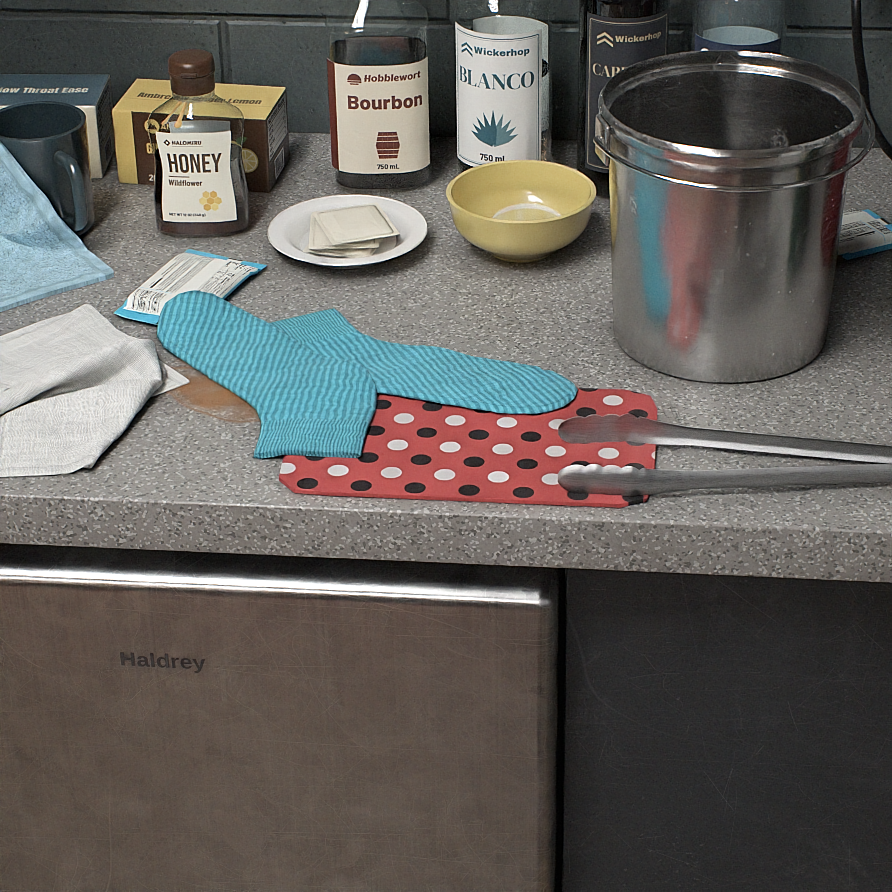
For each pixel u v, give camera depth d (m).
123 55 2.061
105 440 1.604
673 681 1.637
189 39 2.047
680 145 1.578
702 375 1.675
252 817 1.689
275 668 1.616
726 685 1.634
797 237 1.621
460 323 1.764
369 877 1.708
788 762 1.663
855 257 1.845
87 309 1.766
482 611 1.573
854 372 1.689
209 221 1.888
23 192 1.853
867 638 1.601
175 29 2.044
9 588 1.604
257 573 1.592
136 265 1.858
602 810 1.704
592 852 1.726
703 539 1.525
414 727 1.631
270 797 1.678
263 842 1.701
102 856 1.724
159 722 1.652
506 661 1.593
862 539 1.512
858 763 1.657
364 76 1.908
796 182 1.577
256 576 1.590
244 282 1.829
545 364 1.707
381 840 1.688
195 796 1.684
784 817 1.690
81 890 1.744
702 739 1.660
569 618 1.618
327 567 1.597
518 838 1.674
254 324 1.748
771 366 1.674
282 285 1.823
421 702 1.619
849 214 1.883
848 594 1.583
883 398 1.656
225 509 1.551
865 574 1.526
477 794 1.656
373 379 1.674
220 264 1.824
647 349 1.690
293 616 1.591
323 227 1.866
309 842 1.696
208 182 1.871
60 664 1.634
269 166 1.962
